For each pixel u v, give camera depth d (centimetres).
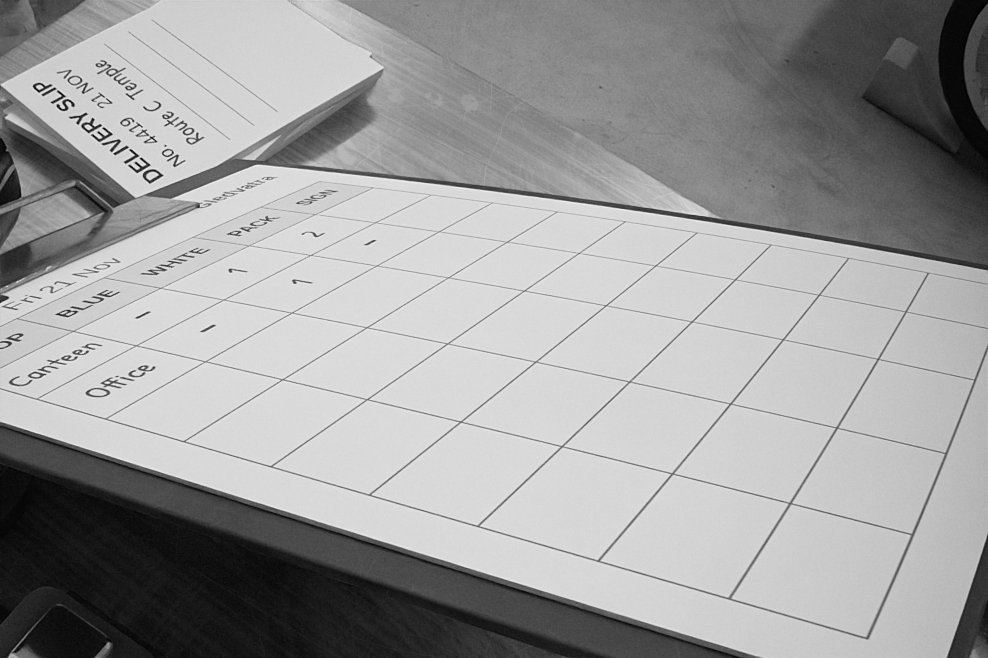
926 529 20.7
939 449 23.2
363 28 56.2
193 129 49.0
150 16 52.7
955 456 22.9
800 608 19.0
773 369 27.0
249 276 35.1
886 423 24.3
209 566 40.5
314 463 24.7
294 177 44.6
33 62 52.5
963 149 196.0
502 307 31.5
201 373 29.1
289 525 22.8
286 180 44.3
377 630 40.0
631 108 187.2
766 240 35.0
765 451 23.7
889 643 18.0
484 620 19.8
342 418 26.4
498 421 25.7
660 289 31.9
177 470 24.8
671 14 203.2
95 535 40.5
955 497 21.5
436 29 191.5
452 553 21.3
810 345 28.1
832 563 20.0
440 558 21.2
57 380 29.5
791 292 31.2
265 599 40.1
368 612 40.3
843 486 22.2
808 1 213.0
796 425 24.6
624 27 198.9
